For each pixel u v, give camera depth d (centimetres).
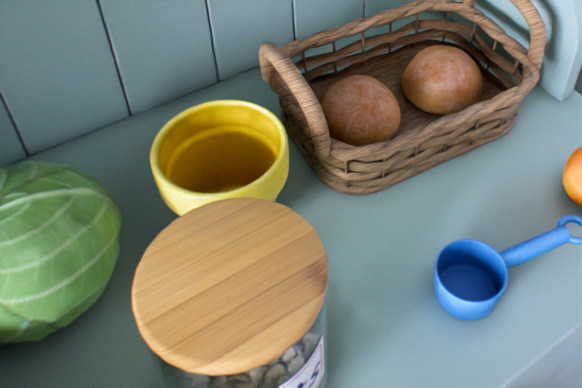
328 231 58.3
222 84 71.8
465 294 53.9
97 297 48.3
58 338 50.7
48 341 50.5
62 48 59.0
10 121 60.2
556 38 68.7
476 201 61.4
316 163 61.7
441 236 58.4
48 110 61.7
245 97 70.5
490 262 54.5
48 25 57.1
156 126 66.9
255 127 57.2
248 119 57.0
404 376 49.3
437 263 52.9
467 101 67.2
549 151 66.4
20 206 45.2
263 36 72.1
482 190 62.3
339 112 62.4
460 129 62.3
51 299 44.4
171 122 54.2
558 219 60.2
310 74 70.2
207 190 58.9
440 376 49.4
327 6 75.3
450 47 69.7
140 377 48.7
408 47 76.2
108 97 64.7
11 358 49.6
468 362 50.2
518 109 70.7
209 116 56.5
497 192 62.2
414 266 56.1
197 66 69.0
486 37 77.8
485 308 51.3
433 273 55.6
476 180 63.2
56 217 45.4
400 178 62.2
